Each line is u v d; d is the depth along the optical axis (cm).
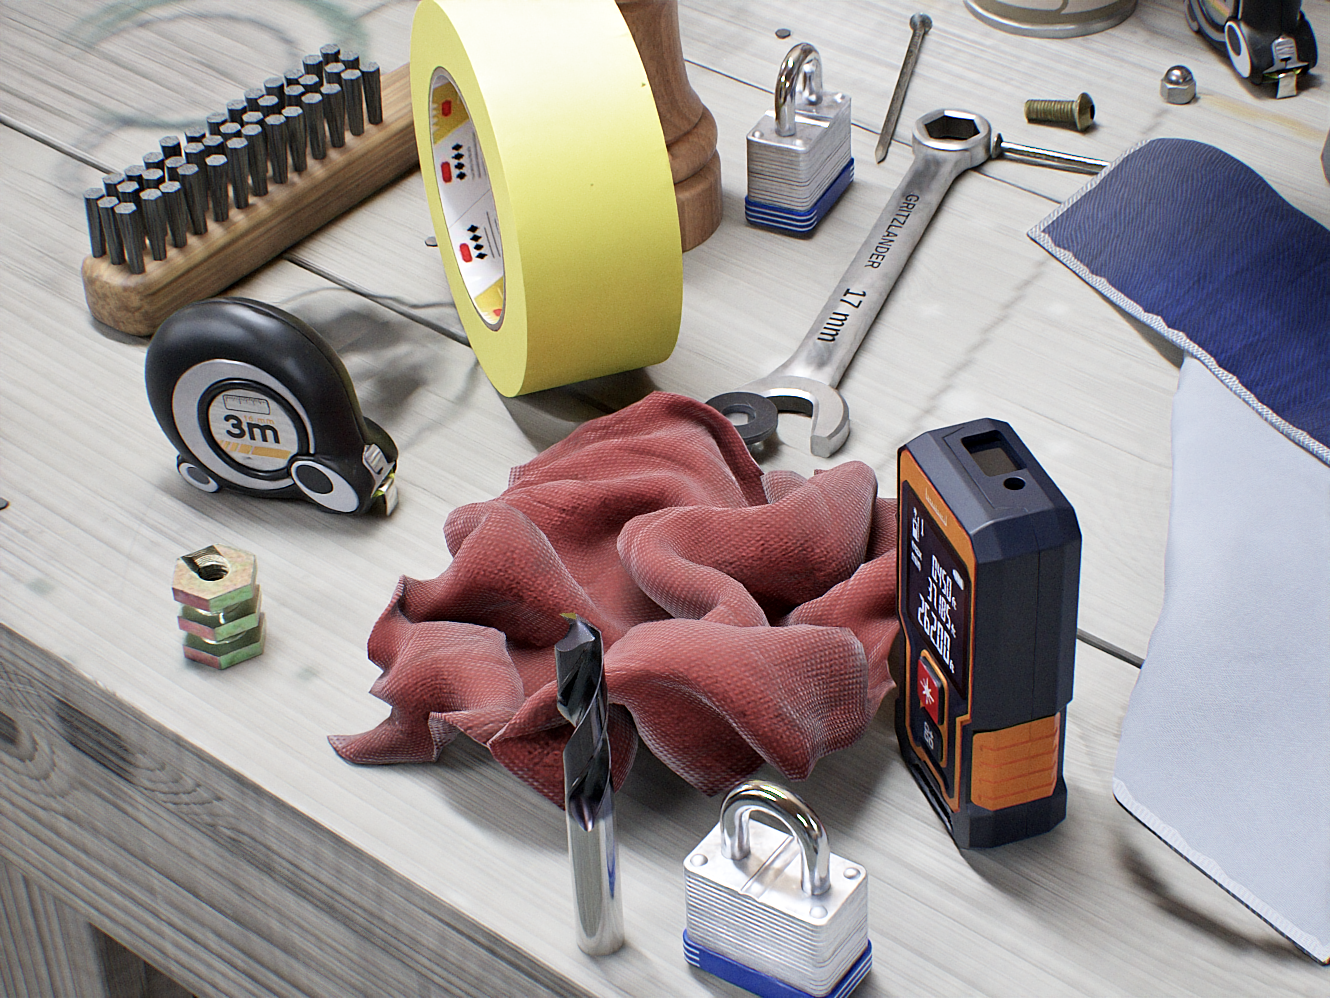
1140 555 83.5
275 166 96.9
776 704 71.7
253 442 85.1
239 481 86.3
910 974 70.9
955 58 107.3
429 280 96.6
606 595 82.5
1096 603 81.8
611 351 87.0
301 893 78.8
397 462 88.5
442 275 96.8
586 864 69.9
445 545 85.2
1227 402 87.2
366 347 93.4
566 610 79.4
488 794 76.6
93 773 85.4
